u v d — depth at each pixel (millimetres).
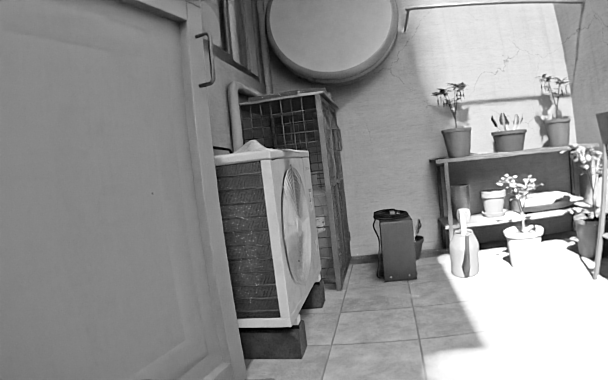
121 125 797
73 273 644
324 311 1641
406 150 2430
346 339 1340
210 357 1004
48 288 587
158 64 913
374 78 2433
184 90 1014
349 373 1100
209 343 1009
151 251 852
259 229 1177
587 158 1584
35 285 562
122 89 803
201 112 1036
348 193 2516
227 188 1191
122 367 715
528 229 1853
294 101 1975
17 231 543
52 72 626
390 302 1640
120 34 791
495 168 2332
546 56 2206
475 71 2310
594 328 1012
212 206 1050
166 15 935
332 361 1191
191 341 934
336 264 1875
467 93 2331
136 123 841
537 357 959
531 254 1715
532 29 2209
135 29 840
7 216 527
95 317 676
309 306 1686
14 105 549
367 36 2176
